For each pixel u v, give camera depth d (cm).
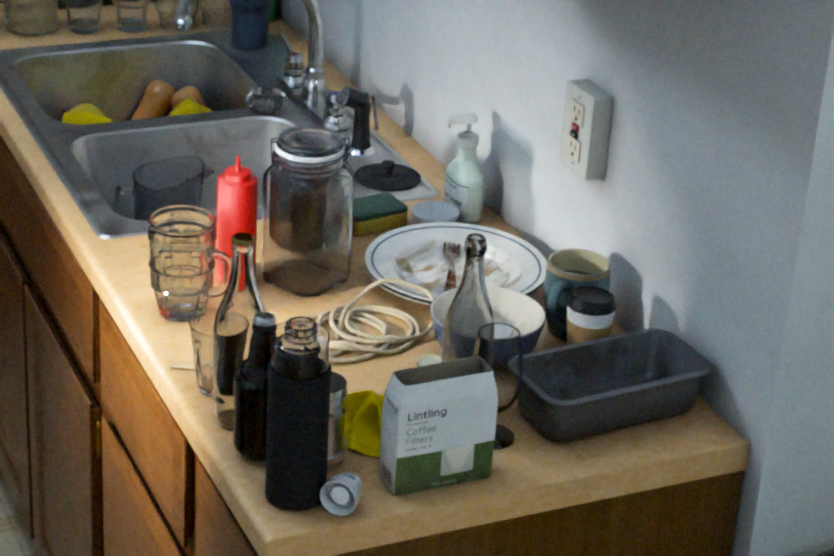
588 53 257.6
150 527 257.3
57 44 348.5
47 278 299.5
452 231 277.2
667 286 246.1
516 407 237.0
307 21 356.7
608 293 243.9
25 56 341.1
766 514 234.4
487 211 291.2
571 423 227.4
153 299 257.9
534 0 270.2
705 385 240.5
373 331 253.2
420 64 310.5
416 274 267.1
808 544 240.0
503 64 282.1
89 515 292.5
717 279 234.6
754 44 220.5
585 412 227.6
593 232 262.9
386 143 313.0
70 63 345.8
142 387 252.0
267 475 212.7
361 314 256.3
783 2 214.1
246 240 218.9
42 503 329.4
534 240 280.1
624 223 254.4
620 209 255.0
